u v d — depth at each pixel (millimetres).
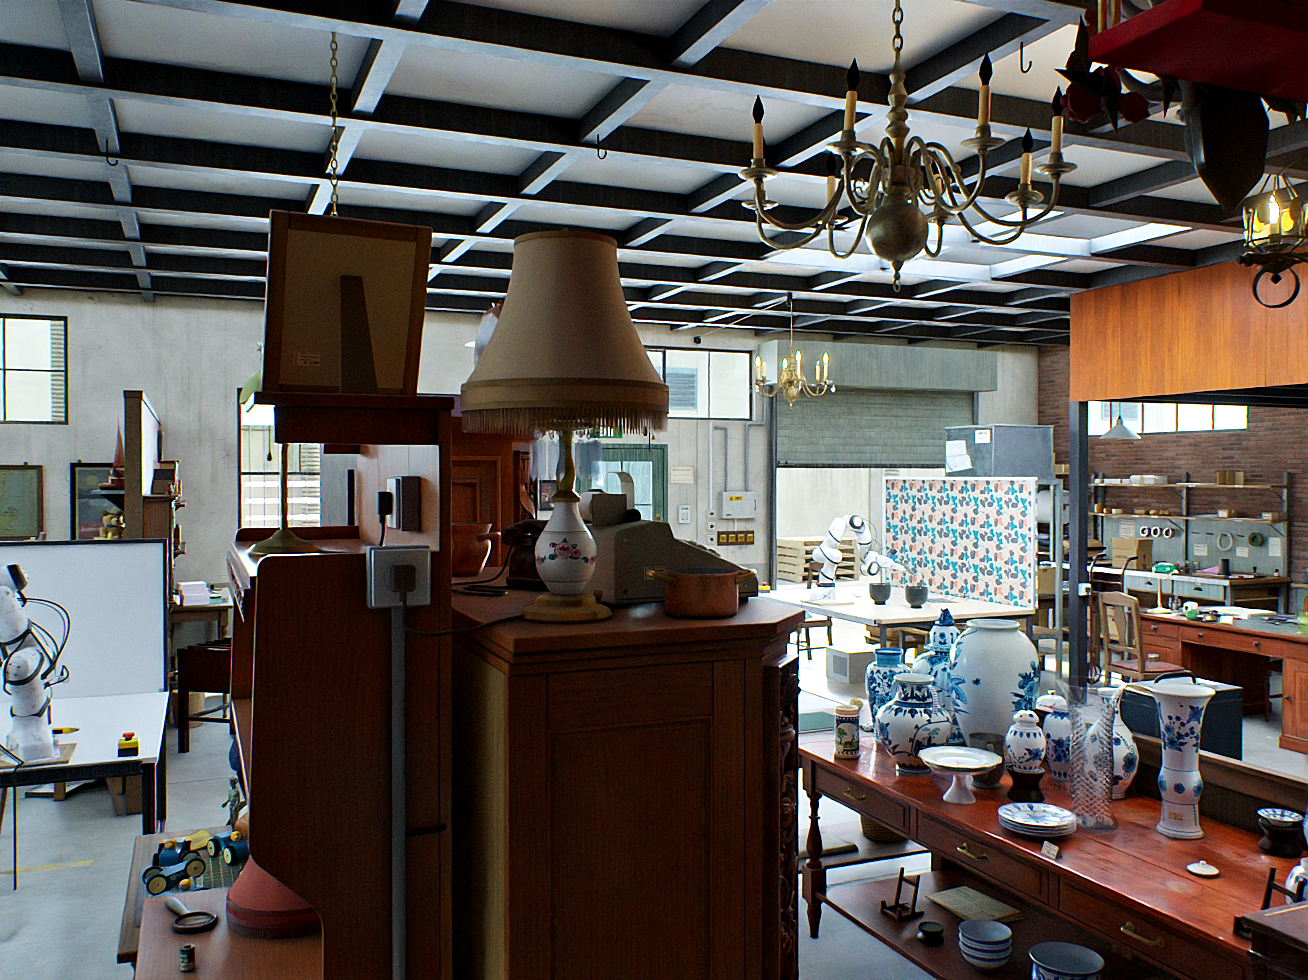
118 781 6294
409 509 1833
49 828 5701
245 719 2225
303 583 1620
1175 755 3279
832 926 4467
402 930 1662
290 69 4203
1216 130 1452
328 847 1638
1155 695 3303
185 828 5700
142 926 2248
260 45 3967
